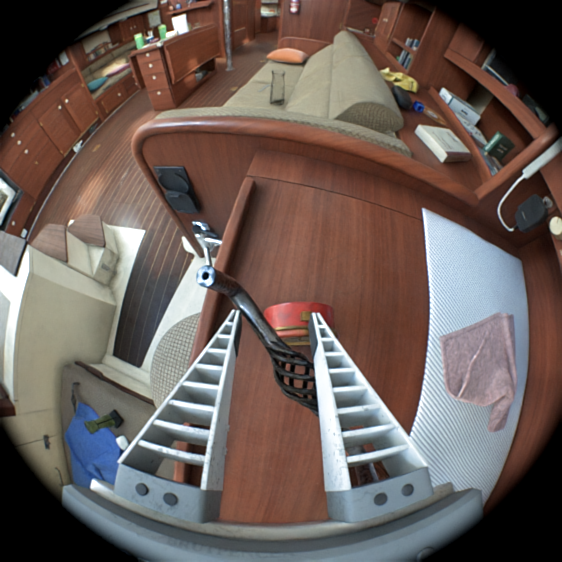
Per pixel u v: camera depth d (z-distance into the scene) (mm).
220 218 665
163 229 1089
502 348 276
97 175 1209
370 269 310
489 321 292
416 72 524
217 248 917
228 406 80
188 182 496
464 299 306
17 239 372
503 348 276
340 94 426
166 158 417
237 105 891
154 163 434
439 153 360
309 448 228
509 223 321
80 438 410
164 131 325
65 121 948
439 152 359
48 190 1125
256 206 328
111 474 384
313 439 232
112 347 870
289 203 334
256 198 333
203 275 91
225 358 85
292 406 246
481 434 222
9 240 366
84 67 876
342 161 365
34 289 398
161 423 54
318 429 237
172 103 1415
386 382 260
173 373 398
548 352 207
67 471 339
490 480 168
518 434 196
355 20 1020
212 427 57
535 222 186
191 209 597
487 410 238
